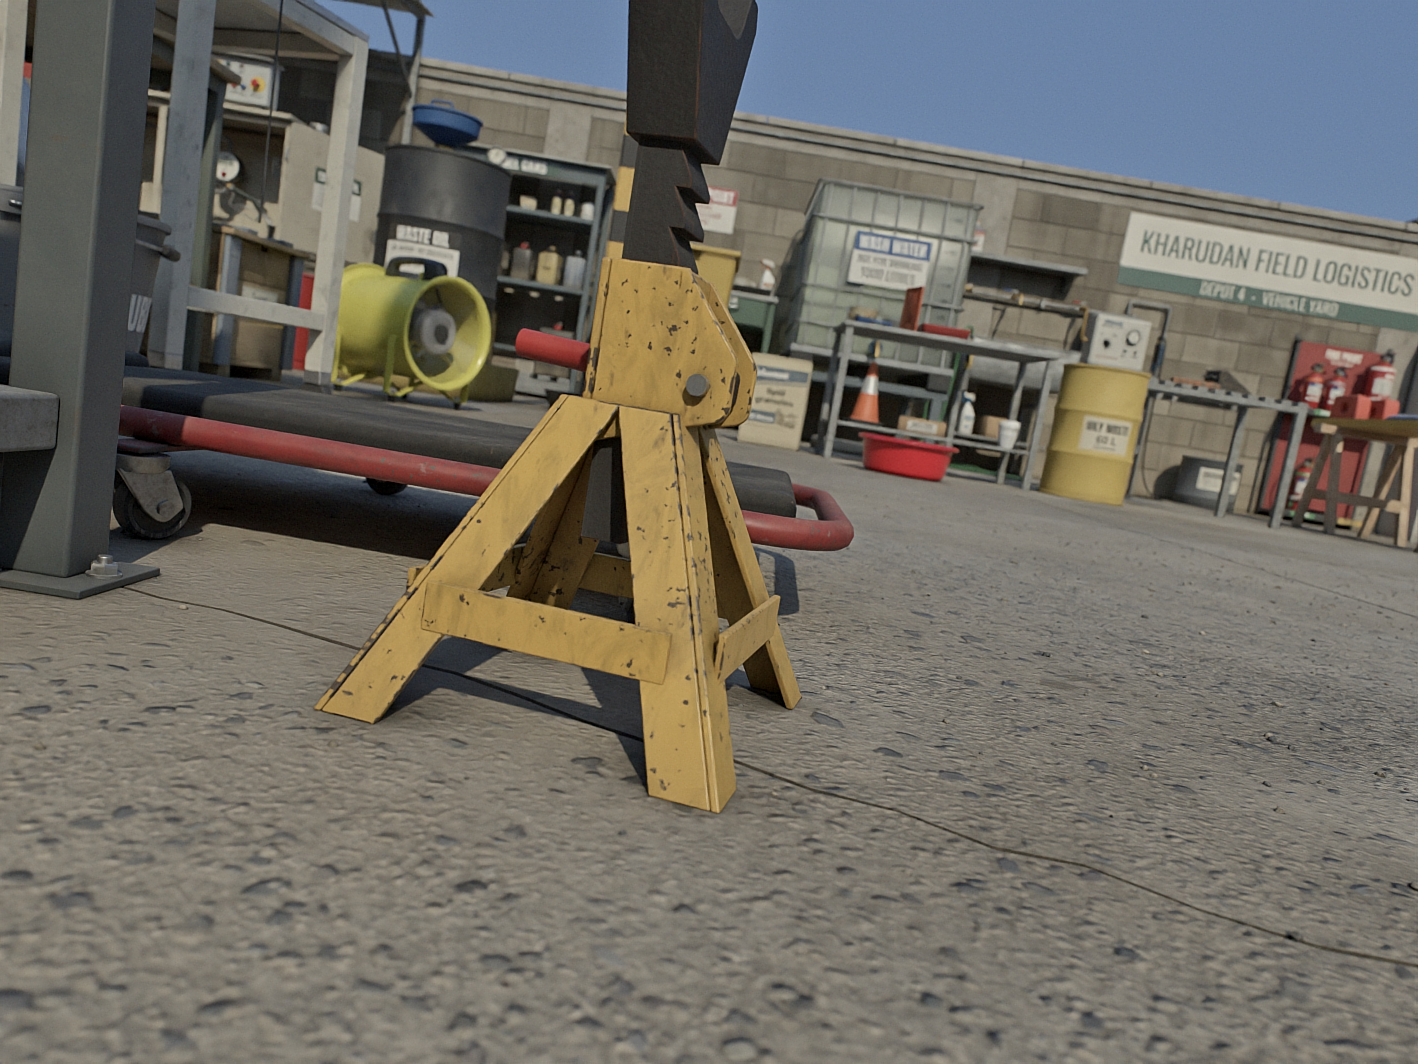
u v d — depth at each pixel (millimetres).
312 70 7287
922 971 311
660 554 445
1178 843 458
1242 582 1818
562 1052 246
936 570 1278
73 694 419
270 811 345
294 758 391
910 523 1905
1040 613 1066
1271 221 7369
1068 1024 296
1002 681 721
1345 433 5836
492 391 4737
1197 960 349
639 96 459
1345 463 7541
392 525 949
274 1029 238
